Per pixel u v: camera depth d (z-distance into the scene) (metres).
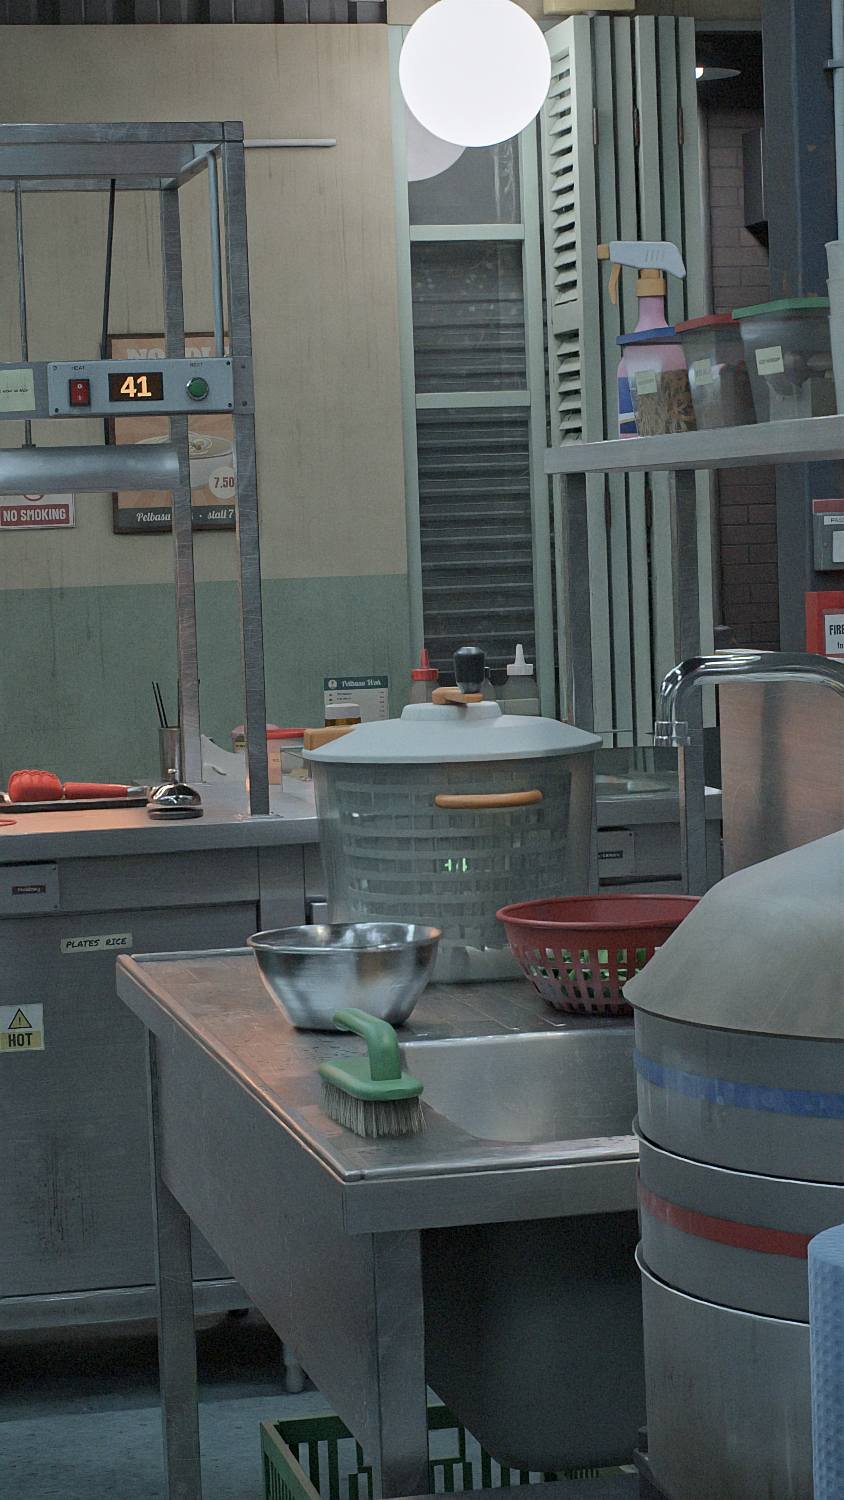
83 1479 4.541
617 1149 2.415
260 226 8.142
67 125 4.677
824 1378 1.433
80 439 8.075
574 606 3.663
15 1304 4.810
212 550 8.166
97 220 8.051
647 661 8.117
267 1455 3.545
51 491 4.942
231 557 8.177
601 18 7.978
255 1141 2.947
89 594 8.104
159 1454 4.652
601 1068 3.036
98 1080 4.840
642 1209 2.053
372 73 8.182
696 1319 1.959
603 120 7.995
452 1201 2.384
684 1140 1.959
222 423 8.139
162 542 8.136
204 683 8.182
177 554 5.404
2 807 5.030
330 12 8.194
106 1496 4.456
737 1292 1.922
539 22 8.208
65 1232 4.843
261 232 8.144
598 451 3.450
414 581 8.306
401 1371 2.411
